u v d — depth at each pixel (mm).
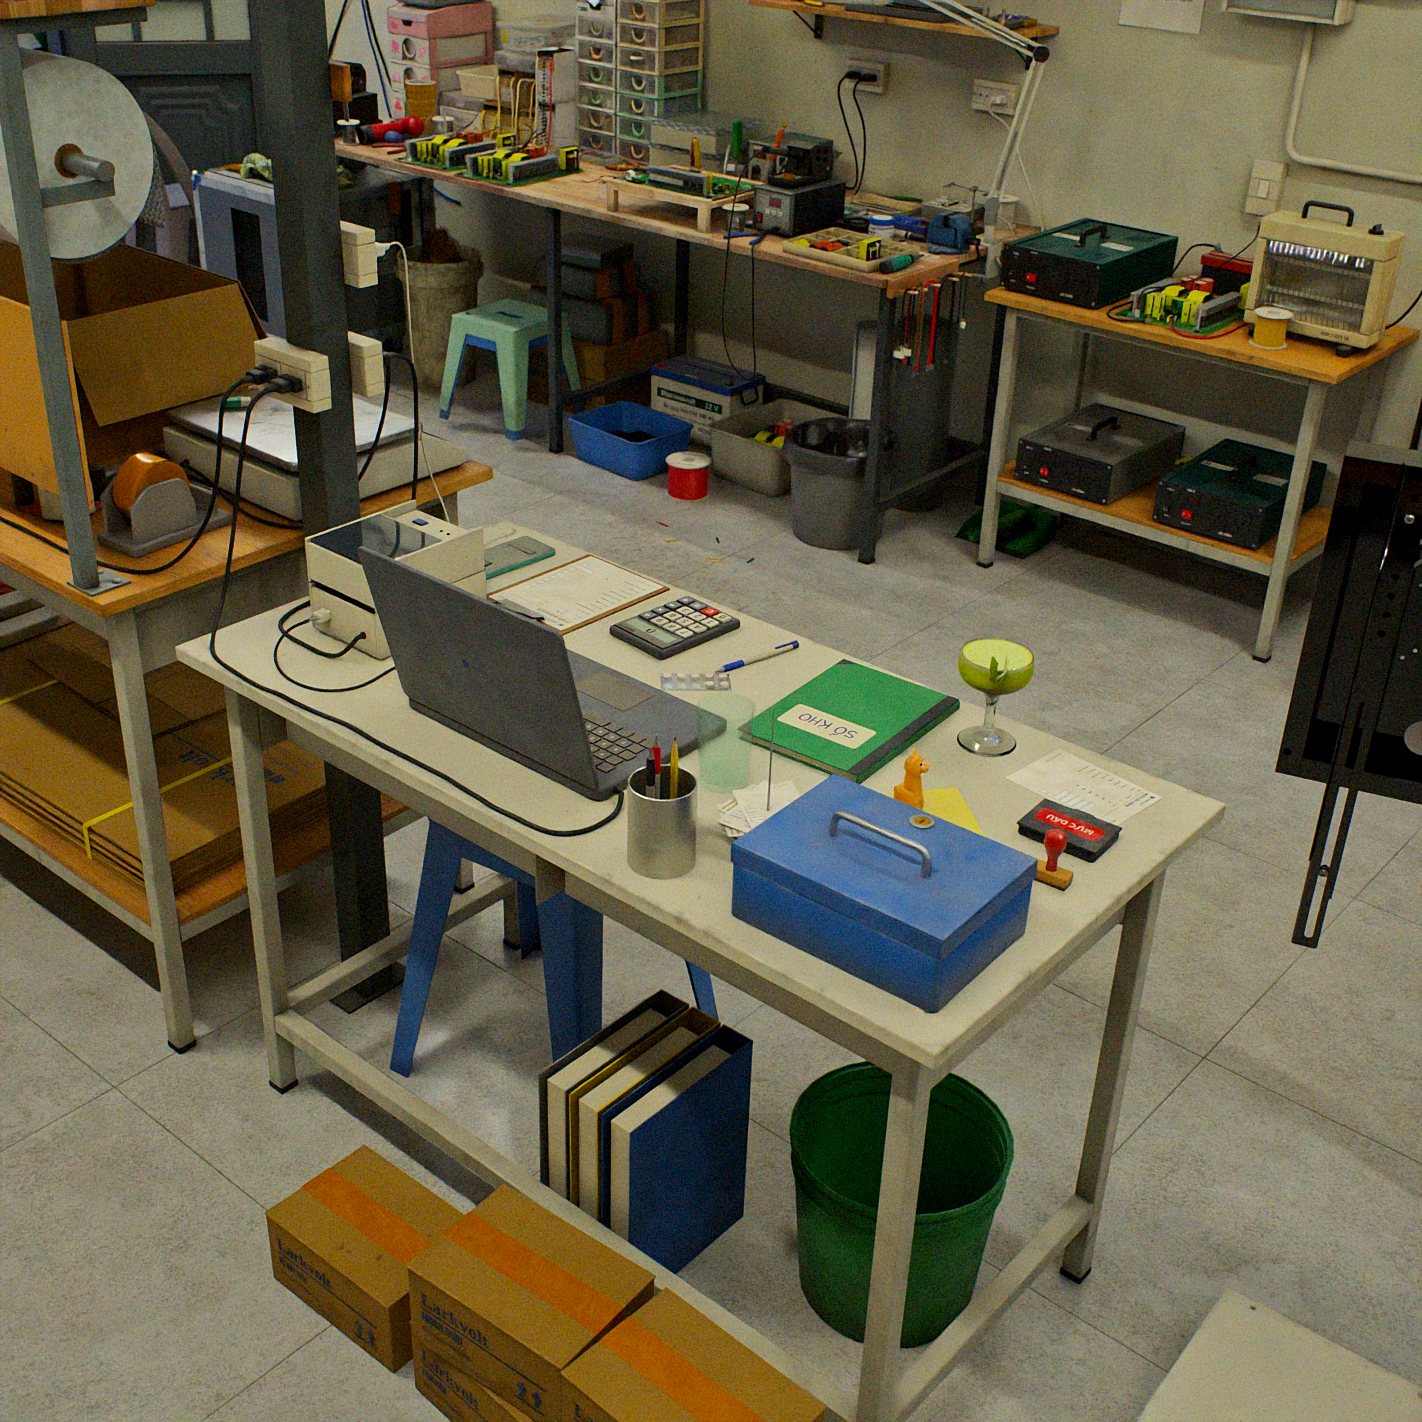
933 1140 2372
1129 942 2089
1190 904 3140
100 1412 2130
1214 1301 2332
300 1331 2247
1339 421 4115
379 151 5036
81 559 2282
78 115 2150
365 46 5876
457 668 2011
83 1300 2281
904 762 1934
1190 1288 2351
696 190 4323
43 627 3419
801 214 4269
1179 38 4045
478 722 2056
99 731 2977
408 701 2172
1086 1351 2253
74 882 2744
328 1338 2238
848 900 1674
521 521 4594
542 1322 1968
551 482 4841
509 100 5117
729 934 1765
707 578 4312
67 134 2147
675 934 1961
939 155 4571
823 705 2163
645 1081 2227
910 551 4492
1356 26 3781
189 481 2655
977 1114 2303
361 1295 2168
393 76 5403
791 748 2068
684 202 4307
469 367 5529
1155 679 3904
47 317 2130
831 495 4397
